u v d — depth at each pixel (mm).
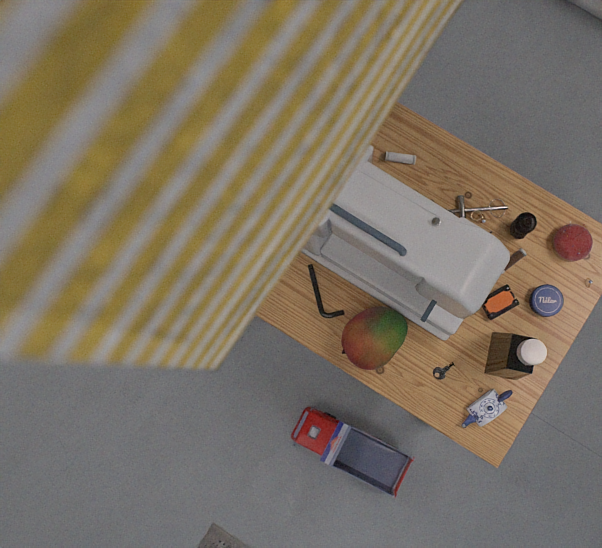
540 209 1064
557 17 1909
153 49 105
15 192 94
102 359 163
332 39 179
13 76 81
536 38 1899
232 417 1740
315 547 1696
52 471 1717
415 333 1034
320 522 1705
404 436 1737
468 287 755
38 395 1744
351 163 303
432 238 760
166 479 1716
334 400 1749
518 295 1044
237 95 145
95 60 94
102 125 104
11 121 85
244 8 124
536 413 1749
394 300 987
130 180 123
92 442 1728
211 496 1711
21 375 1751
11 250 102
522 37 1899
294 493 1714
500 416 1017
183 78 119
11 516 1700
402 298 964
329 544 1697
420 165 1072
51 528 1697
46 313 123
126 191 124
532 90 1877
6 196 93
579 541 1704
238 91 144
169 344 208
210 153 150
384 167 1071
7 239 99
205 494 1712
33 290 114
